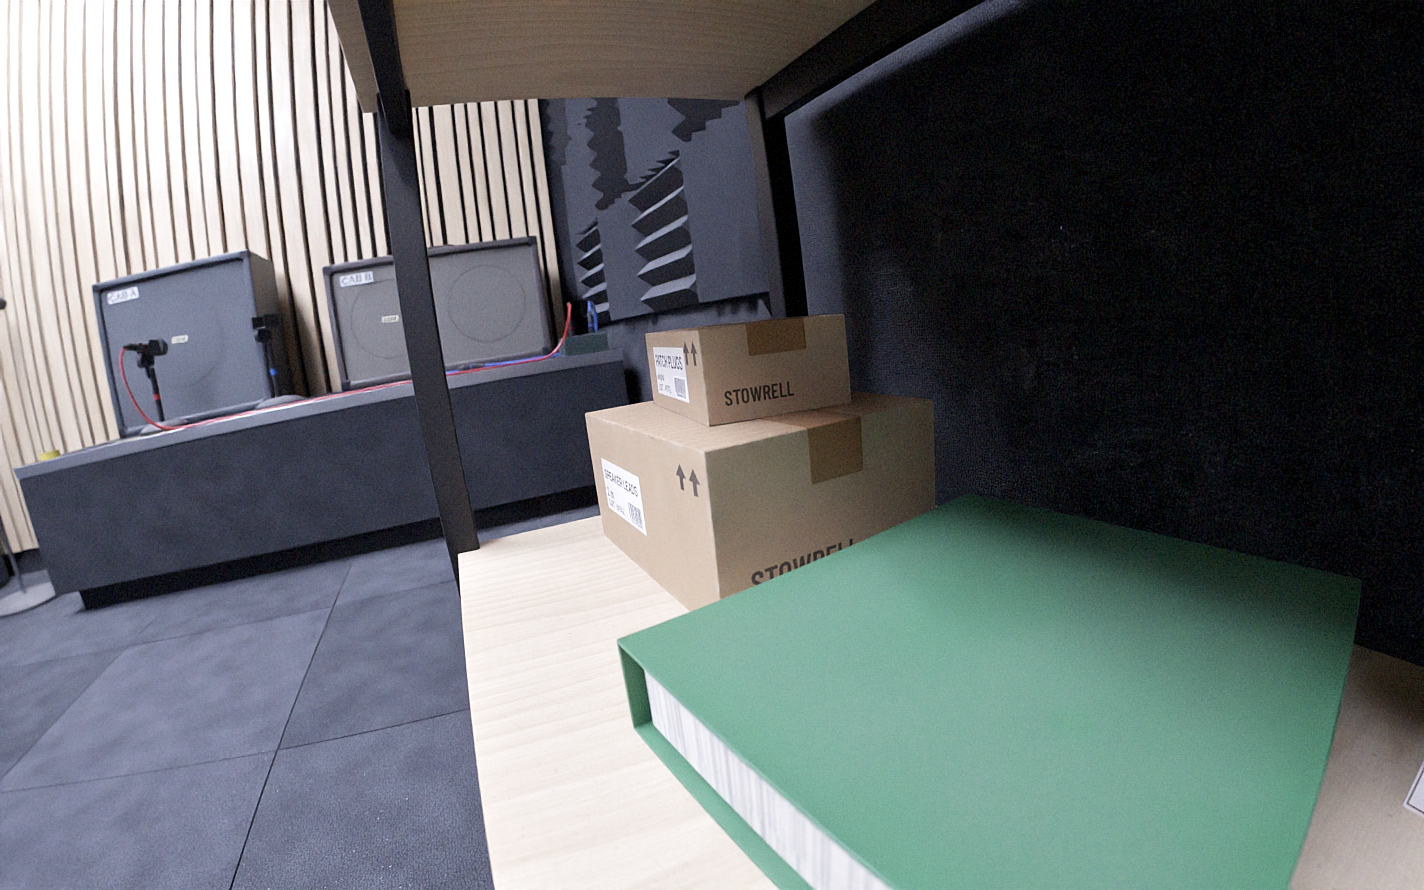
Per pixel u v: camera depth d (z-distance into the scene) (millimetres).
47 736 628
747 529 367
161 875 421
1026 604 253
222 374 1450
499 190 1927
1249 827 107
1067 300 435
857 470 398
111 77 1345
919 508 431
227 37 1477
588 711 316
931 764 170
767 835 203
